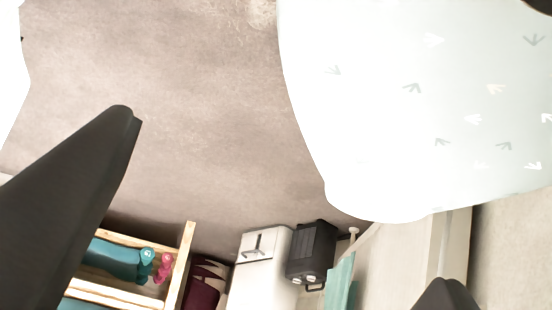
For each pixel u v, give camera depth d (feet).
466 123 1.965
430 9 1.613
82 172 0.172
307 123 2.116
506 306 2.871
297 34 1.775
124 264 10.857
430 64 1.778
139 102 7.997
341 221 9.658
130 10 6.624
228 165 8.886
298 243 9.723
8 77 5.246
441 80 1.825
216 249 11.401
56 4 6.750
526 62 1.704
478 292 6.324
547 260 2.667
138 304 9.995
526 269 2.799
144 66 7.369
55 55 7.499
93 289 9.943
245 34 6.616
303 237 9.718
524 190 2.218
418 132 2.048
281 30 1.784
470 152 2.086
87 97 8.113
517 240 2.934
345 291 7.822
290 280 9.869
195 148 8.669
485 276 6.278
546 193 2.810
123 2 6.543
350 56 1.810
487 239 6.441
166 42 6.946
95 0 6.592
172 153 8.890
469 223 6.595
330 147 2.209
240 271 10.142
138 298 10.027
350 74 1.874
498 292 2.969
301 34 1.772
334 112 2.040
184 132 8.386
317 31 1.751
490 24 1.617
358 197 2.458
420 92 1.884
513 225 3.003
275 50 6.738
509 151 2.044
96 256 10.897
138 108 8.112
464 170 2.178
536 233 2.801
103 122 0.203
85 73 7.690
